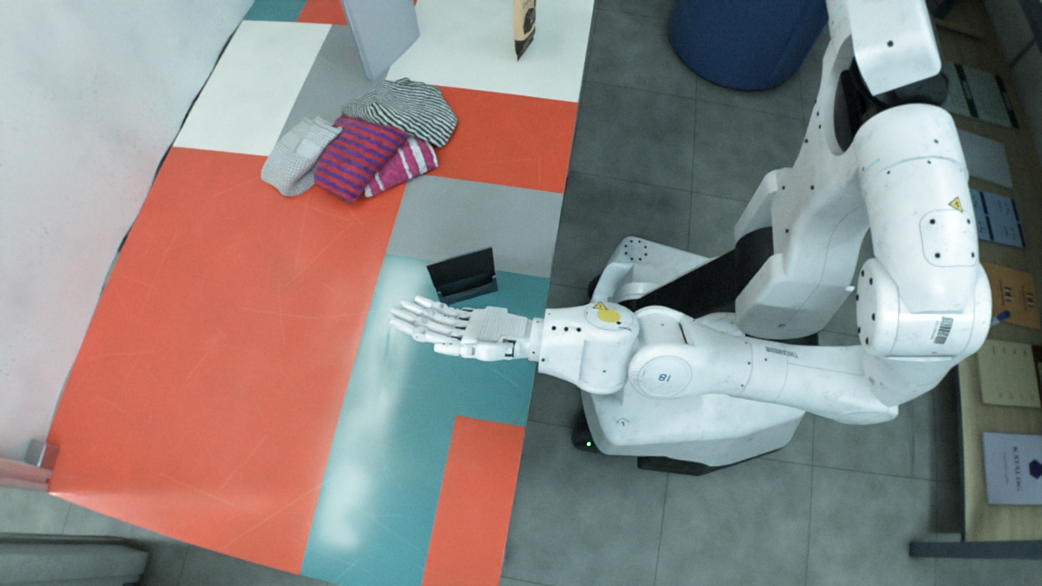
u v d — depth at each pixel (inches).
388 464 31.74
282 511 30.54
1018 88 78.10
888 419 25.97
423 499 30.97
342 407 33.05
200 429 32.34
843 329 67.30
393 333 34.97
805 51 78.53
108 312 35.39
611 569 56.51
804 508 58.70
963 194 16.56
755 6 67.93
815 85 83.88
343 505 30.76
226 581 55.29
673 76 83.89
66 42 29.16
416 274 36.60
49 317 31.35
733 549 57.13
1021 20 77.33
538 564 56.75
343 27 46.07
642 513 58.83
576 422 62.87
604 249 71.68
